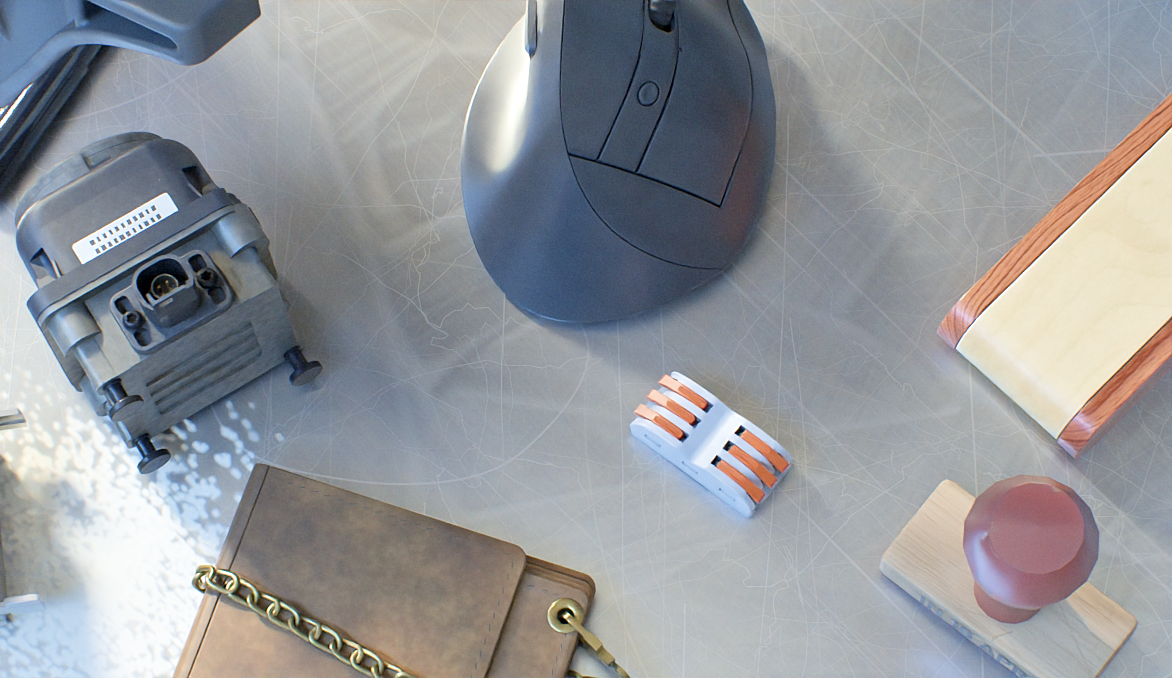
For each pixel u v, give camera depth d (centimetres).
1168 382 81.4
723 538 80.2
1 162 82.6
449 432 81.2
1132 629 77.7
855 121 83.8
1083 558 72.9
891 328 81.9
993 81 84.1
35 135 83.1
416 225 83.1
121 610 79.7
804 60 84.4
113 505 80.6
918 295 82.2
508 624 78.4
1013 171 83.3
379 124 84.0
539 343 81.9
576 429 81.2
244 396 81.6
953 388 81.4
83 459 81.1
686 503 80.5
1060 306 79.8
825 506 80.4
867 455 80.8
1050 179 83.2
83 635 79.5
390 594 78.4
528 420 81.3
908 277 82.4
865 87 84.1
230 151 83.8
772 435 81.0
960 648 79.2
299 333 82.1
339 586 78.5
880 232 82.8
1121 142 81.3
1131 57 84.3
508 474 80.8
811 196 83.2
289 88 84.4
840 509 80.4
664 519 80.4
